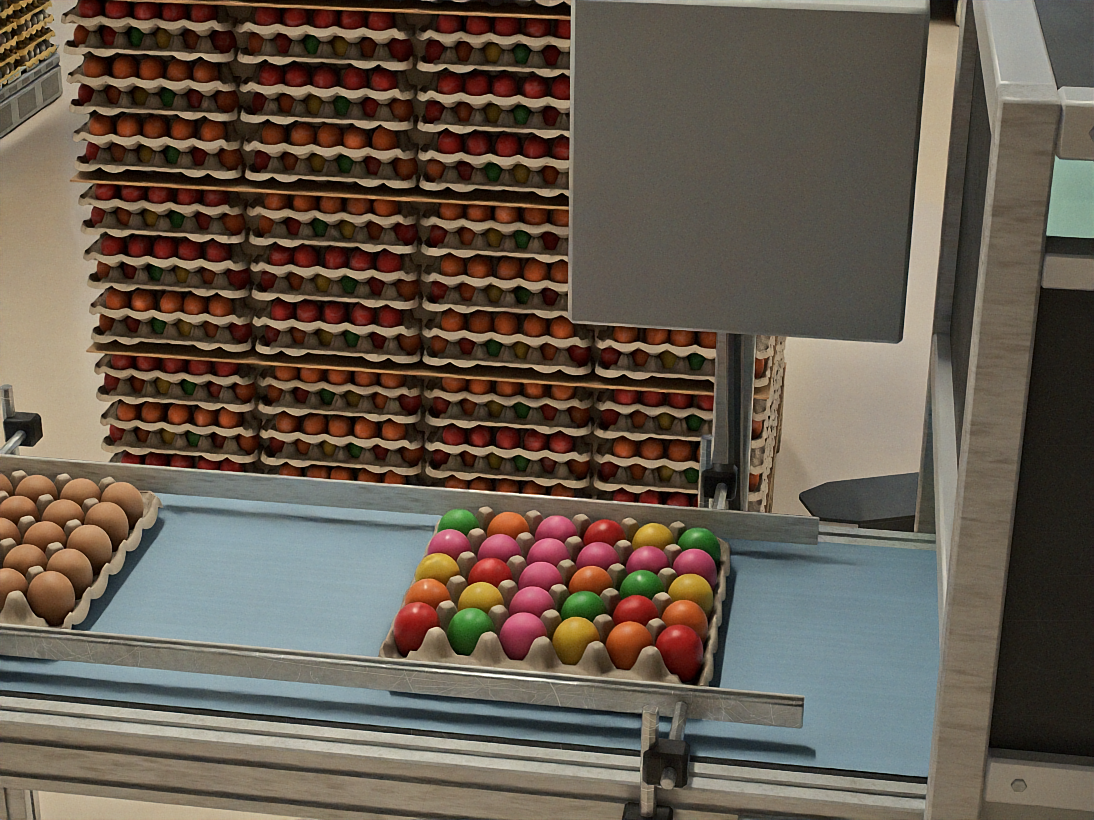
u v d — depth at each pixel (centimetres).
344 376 351.3
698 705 169.9
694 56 193.5
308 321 347.4
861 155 194.9
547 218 334.6
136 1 327.8
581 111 197.6
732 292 202.7
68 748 173.8
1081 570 146.0
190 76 334.4
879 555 201.0
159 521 207.0
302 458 359.6
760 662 182.4
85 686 178.3
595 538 193.8
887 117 192.9
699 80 194.4
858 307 201.2
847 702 176.4
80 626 187.8
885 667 181.7
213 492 208.4
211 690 177.8
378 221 336.9
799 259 200.2
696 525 200.9
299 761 170.3
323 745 170.6
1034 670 149.9
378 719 173.7
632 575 185.5
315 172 337.7
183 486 208.7
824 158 195.6
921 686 178.9
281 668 175.2
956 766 152.5
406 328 346.7
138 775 173.7
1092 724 151.0
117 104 338.2
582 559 190.1
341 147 333.0
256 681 179.2
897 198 196.0
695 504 350.7
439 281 344.1
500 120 328.6
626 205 200.8
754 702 168.9
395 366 349.5
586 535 194.8
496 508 203.8
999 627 147.2
